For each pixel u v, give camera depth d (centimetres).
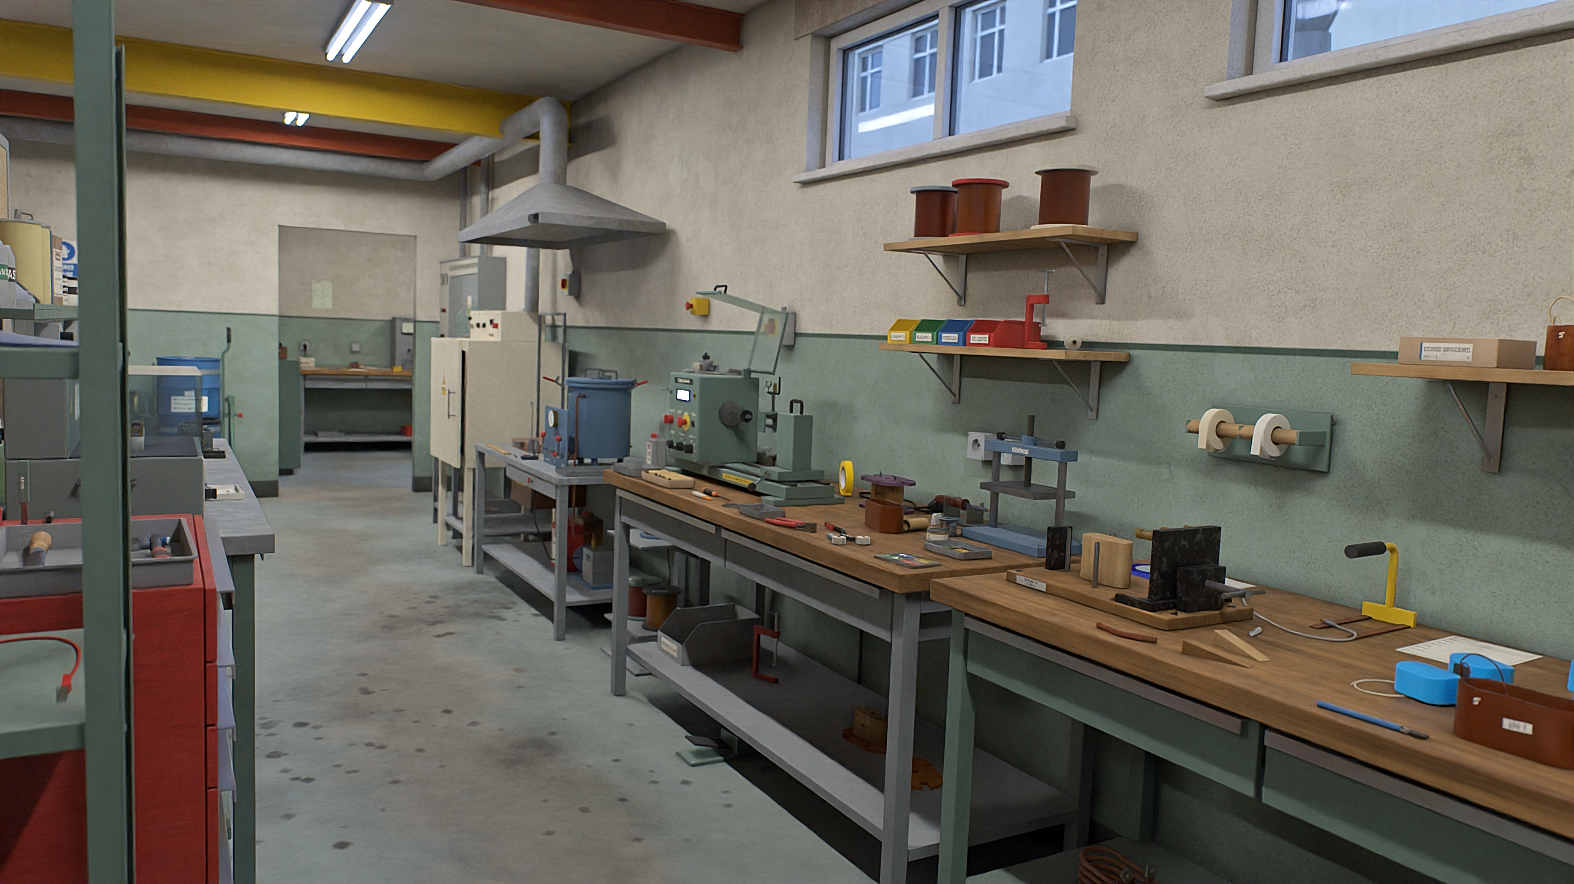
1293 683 170.6
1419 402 213.4
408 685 414.3
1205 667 177.4
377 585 569.3
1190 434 261.1
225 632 188.8
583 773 338.8
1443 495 209.6
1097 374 286.0
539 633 492.0
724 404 385.3
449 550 664.7
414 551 657.7
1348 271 225.9
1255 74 240.2
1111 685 196.4
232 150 753.4
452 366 621.3
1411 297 214.6
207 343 803.1
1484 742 145.7
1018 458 309.8
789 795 328.6
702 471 386.8
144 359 784.5
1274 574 241.7
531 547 603.5
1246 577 248.0
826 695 366.5
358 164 793.9
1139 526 275.0
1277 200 240.1
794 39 420.5
